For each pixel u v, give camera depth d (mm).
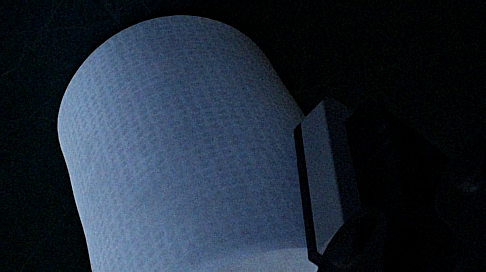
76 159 191
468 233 108
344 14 217
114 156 176
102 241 167
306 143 157
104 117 186
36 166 216
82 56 207
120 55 197
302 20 215
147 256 153
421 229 125
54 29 202
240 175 158
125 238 160
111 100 188
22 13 199
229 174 158
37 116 211
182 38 197
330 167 145
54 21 202
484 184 110
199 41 196
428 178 144
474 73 232
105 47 202
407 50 225
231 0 209
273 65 218
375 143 148
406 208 131
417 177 141
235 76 185
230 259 144
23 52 203
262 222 148
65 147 202
